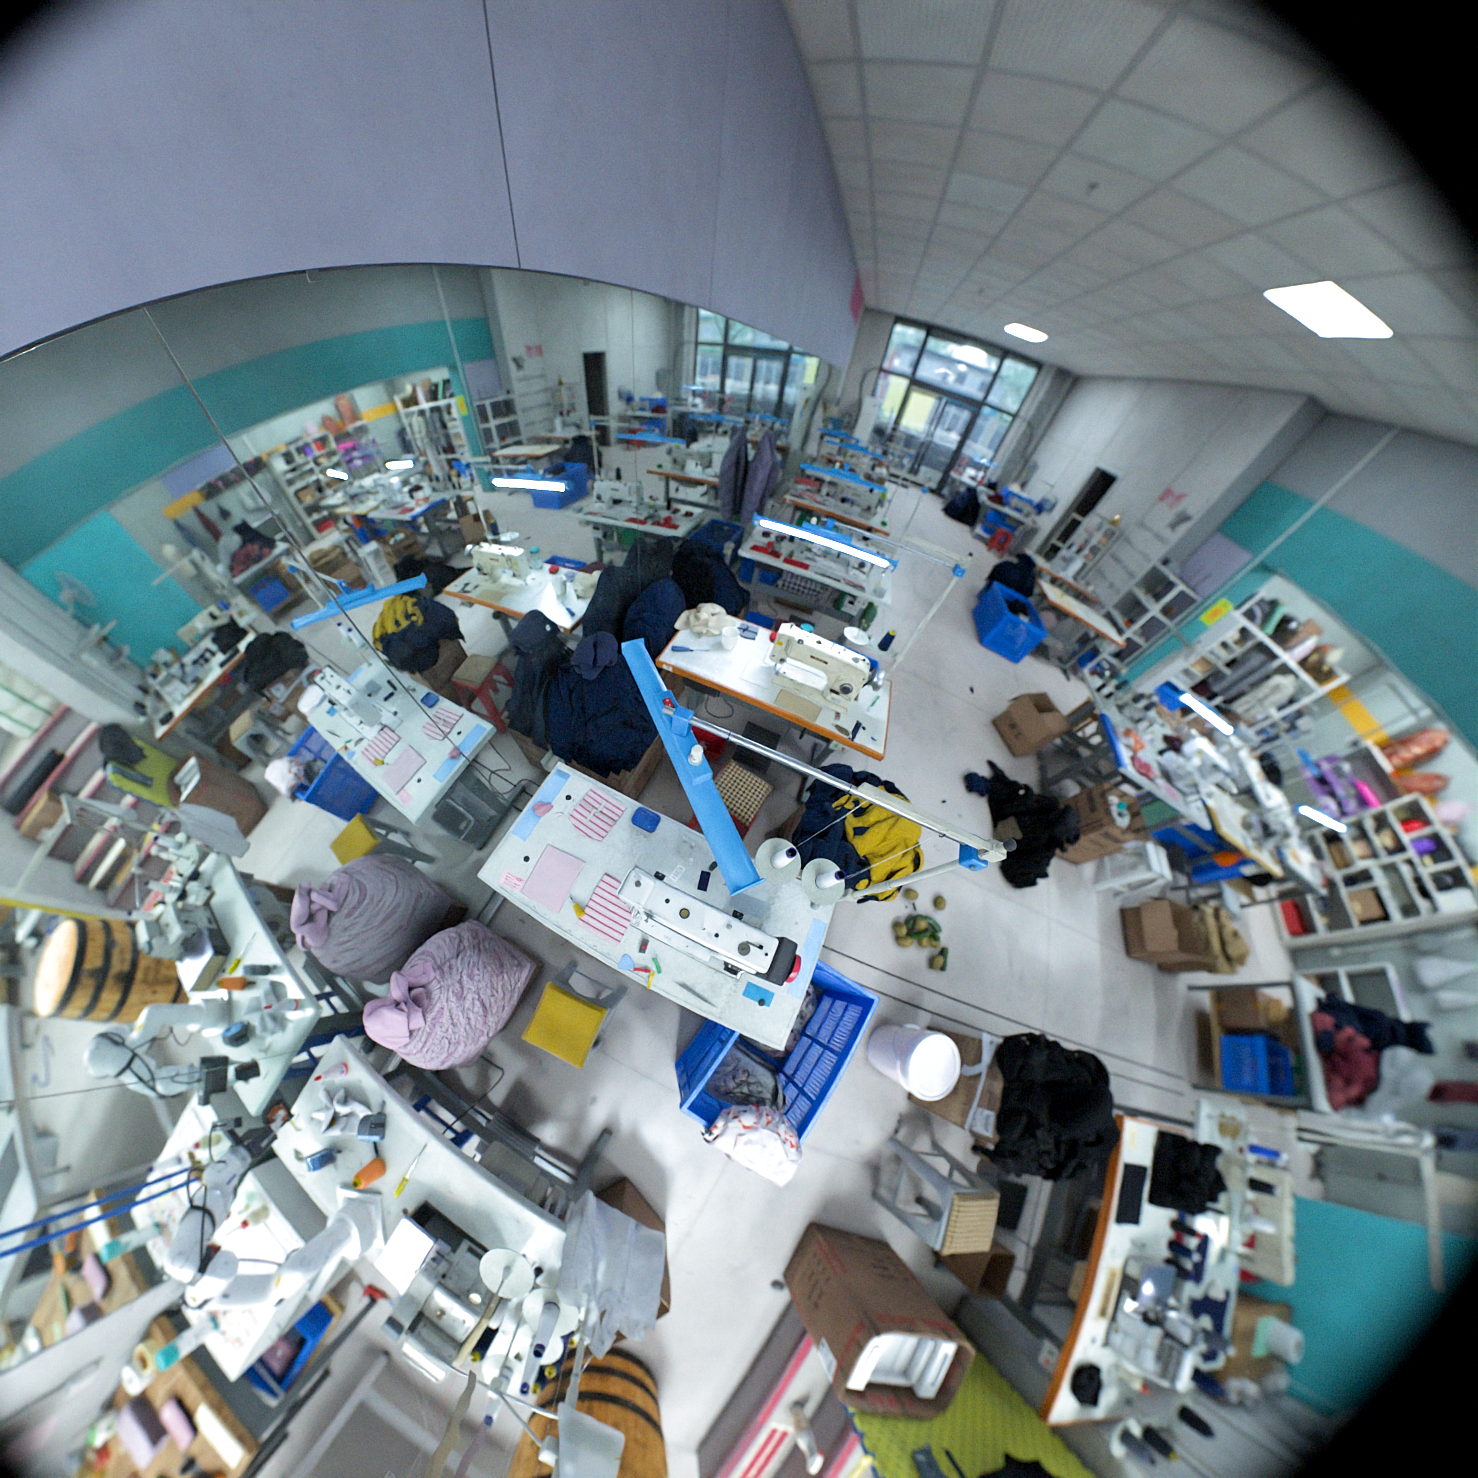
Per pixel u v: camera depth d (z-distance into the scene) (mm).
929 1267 640
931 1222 773
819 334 2350
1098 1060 654
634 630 1612
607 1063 1330
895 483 6413
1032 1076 694
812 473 3705
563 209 356
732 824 599
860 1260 642
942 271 1774
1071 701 2646
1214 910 979
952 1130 1017
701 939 786
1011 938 1523
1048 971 1376
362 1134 560
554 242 404
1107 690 1709
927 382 4563
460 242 294
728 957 796
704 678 1583
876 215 1229
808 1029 1328
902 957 1547
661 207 488
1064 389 3084
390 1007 731
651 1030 1419
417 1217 501
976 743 2313
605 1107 1215
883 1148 1030
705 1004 904
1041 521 4028
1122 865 1667
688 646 1698
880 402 5151
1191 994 1026
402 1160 590
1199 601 1466
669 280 708
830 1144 1076
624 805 1252
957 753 2260
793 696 1530
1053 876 1697
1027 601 2852
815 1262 684
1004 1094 731
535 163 249
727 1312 643
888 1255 670
